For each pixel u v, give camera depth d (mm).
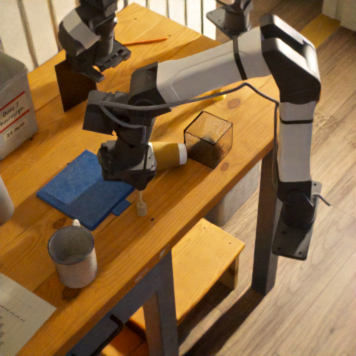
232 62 1023
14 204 1395
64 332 1192
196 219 1374
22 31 1605
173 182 1419
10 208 1361
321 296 2206
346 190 2505
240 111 1558
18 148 1504
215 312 2181
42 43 1678
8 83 1379
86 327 1215
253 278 2187
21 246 1322
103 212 1356
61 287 1255
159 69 1082
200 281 1990
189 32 1769
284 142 1150
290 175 1199
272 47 980
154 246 1310
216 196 1400
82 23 1283
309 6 3300
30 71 1691
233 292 2229
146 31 1781
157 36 1762
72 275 1214
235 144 1487
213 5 2208
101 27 1336
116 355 1898
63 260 1287
